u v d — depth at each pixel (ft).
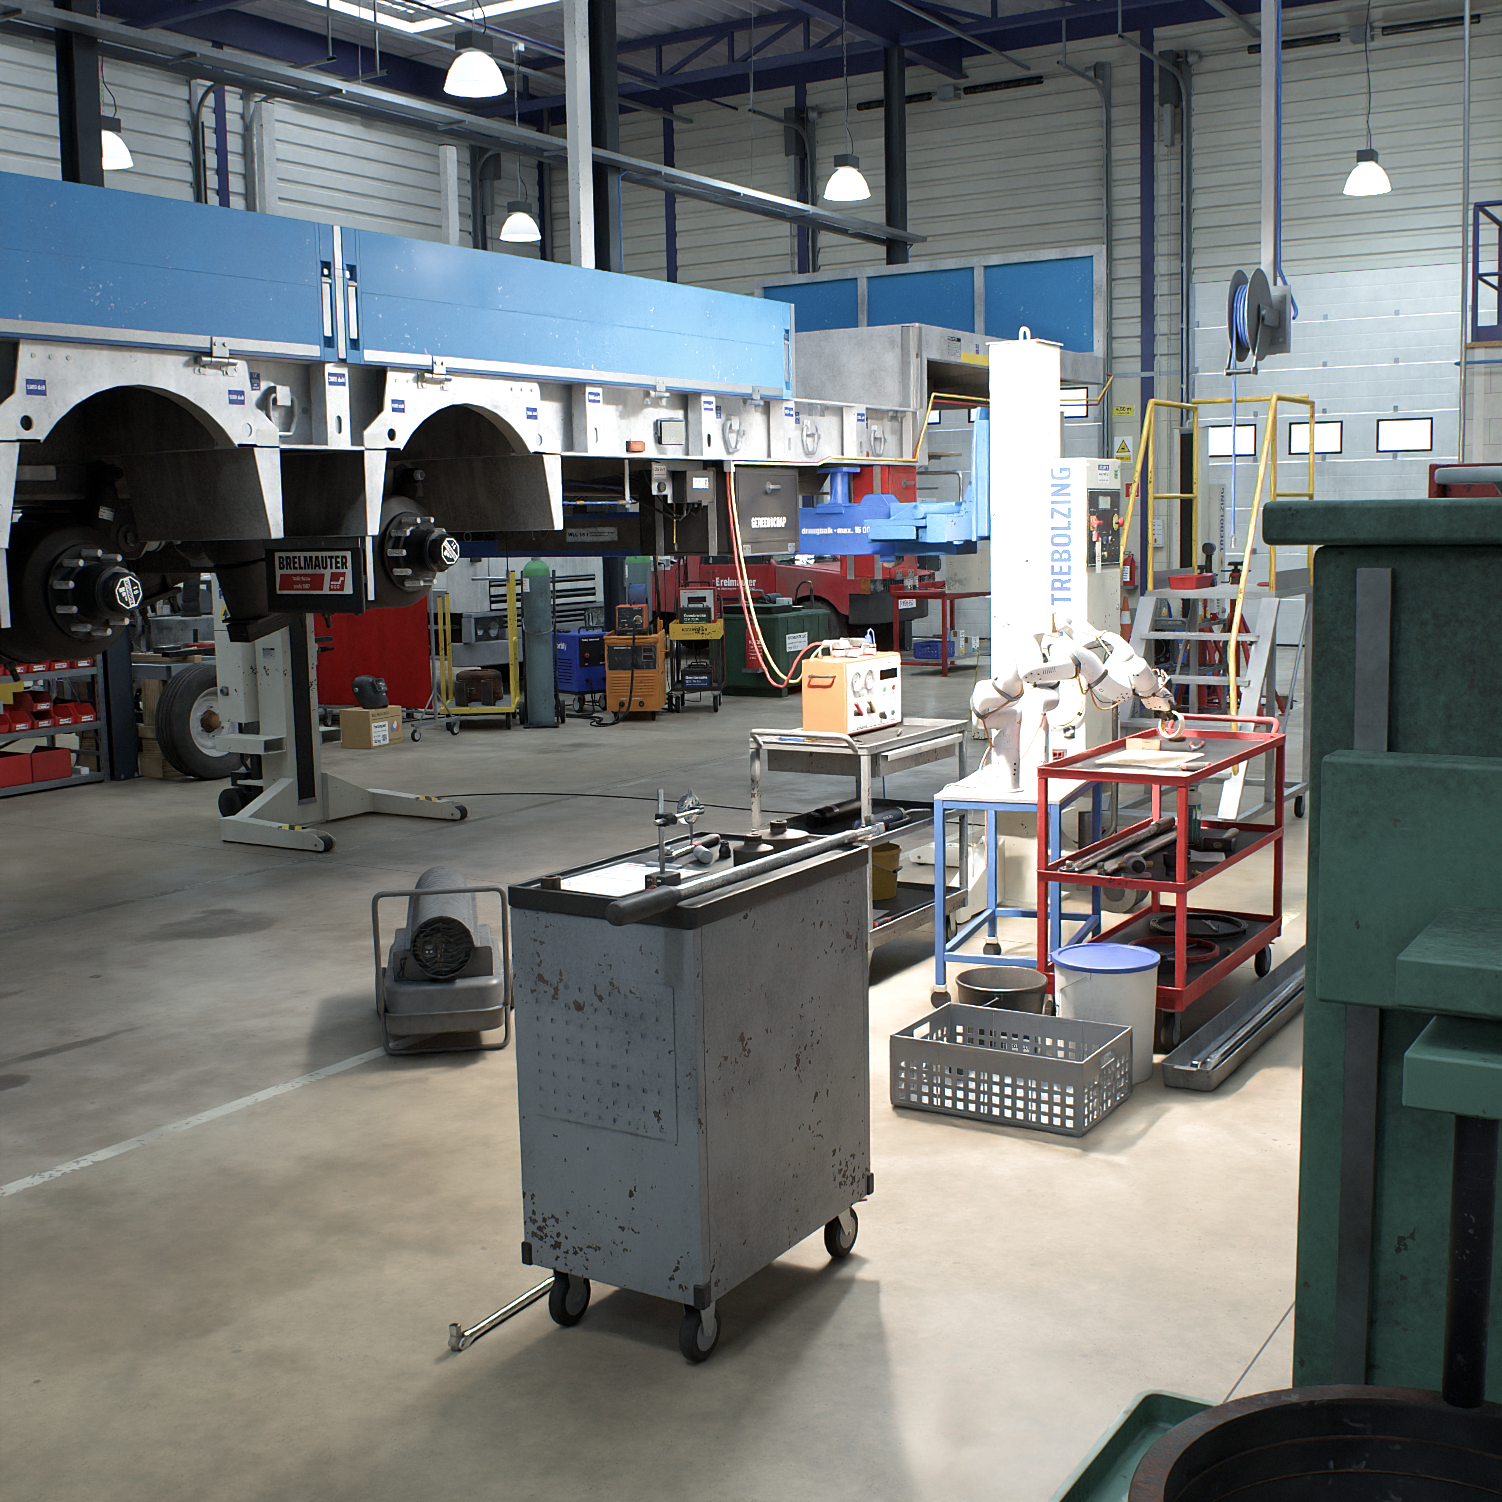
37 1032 20.308
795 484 25.777
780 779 38.865
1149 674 19.859
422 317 18.786
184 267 16.074
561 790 37.940
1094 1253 13.697
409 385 18.808
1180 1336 12.260
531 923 12.101
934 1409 11.342
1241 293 25.104
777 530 25.416
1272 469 29.891
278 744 33.541
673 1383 11.767
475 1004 18.856
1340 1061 5.341
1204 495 52.311
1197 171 72.413
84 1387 11.789
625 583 57.331
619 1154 11.945
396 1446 10.996
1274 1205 14.539
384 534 19.953
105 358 15.508
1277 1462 4.631
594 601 60.990
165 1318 12.840
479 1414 11.389
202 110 70.911
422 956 18.815
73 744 47.963
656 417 23.189
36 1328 12.682
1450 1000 4.290
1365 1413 4.635
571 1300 12.588
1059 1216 14.444
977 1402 11.418
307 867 29.946
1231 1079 17.807
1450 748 5.064
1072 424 76.323
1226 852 20.344
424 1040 19.775
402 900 27.174
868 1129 13.624
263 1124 17.059
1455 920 4.694
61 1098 17.914
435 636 57.386
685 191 60.308
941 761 41.143
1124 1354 12.020
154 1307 13.026
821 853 12.984
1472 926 4.622
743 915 11.911
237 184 72.556
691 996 11.468
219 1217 14.747
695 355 23.193
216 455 17.336
